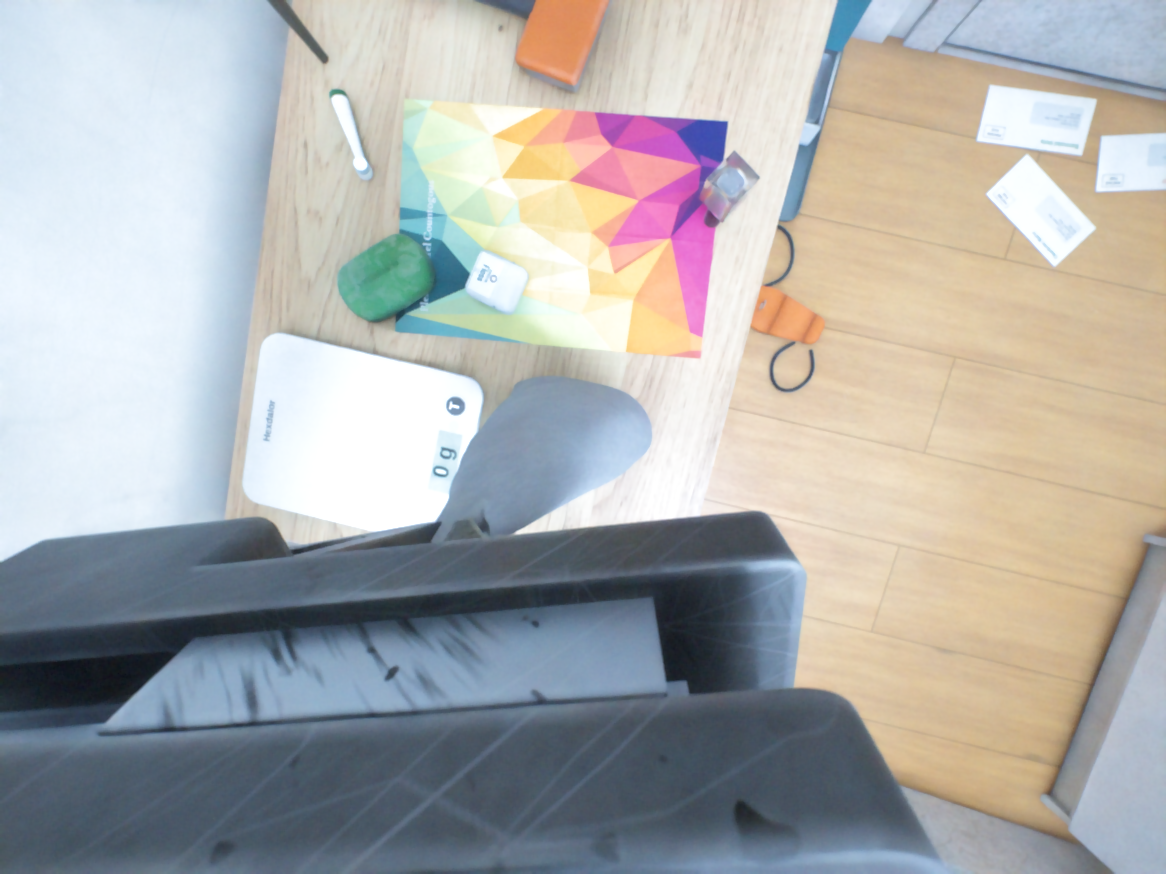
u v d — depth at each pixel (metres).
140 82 0.305
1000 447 0.952
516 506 0.117
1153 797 0.838
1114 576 0.972
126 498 0.360
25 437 0.288
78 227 0.290
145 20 0.300
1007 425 0.946
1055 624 0.990
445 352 0.407
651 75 0.373
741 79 0.370
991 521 0.971
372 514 0.409
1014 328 0.924
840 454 0.970
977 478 0.962
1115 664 0.971
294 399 0.400
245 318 0.431
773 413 0.966
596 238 0.390
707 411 0.402
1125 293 0.907
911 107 0.886
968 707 1.020
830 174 0.907
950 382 0.942
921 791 1.049
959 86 0.878
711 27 0.367
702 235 0.385
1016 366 0.932
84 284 0.300
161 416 0.372
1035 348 0.927
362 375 0.395
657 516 0.415
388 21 0.378
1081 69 0.854
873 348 0.942
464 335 0.404
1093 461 0.947
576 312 0.397
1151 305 0.907
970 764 1.036
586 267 0.393
